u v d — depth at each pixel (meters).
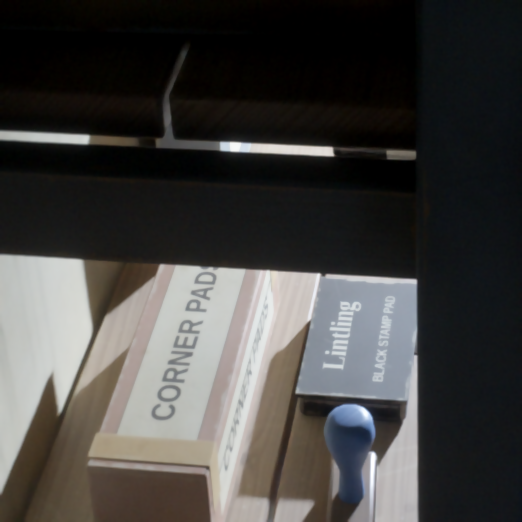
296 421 0.903
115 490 0.795
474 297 0.529
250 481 0.864
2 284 0.809
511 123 0.490
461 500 0.581
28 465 0.864
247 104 0.555
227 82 0.563
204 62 0.576
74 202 0.562
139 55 0.582
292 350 0.957
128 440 0.804
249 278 0.918
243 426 0.882
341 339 0.935
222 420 0.818
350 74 0.566
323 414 0.902
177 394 0.834
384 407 0.893
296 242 0.558
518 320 0.532
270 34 0.583
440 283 0.528
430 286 0.529
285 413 0.909
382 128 0.553
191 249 0.566
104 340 0.970
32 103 0.567
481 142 0.496
